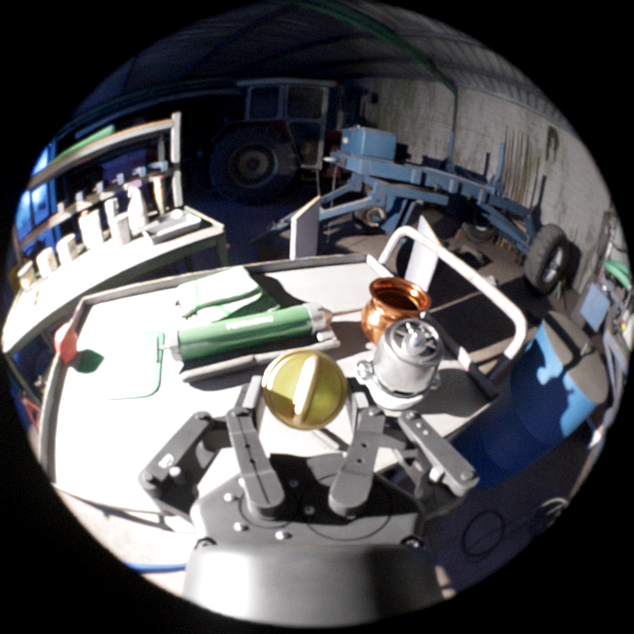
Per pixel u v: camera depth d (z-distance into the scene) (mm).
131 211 912
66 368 329
